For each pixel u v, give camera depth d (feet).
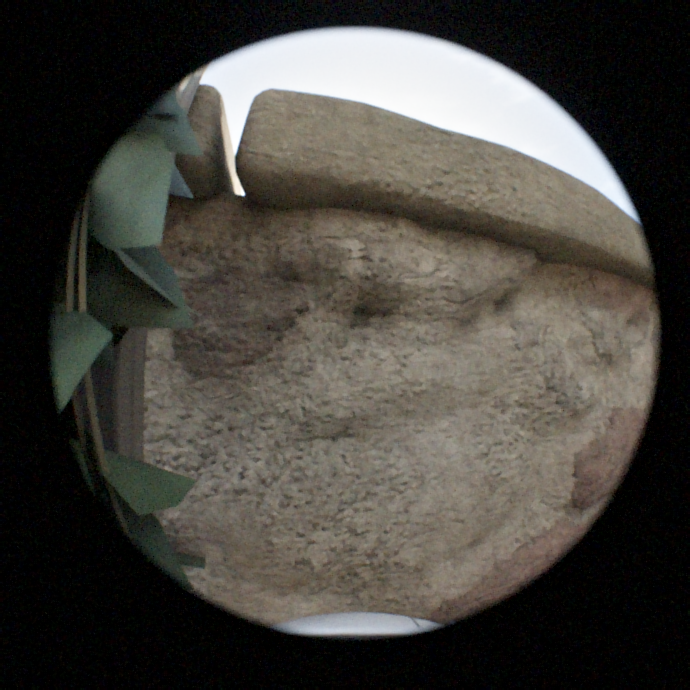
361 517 0.601
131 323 0.250
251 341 0.557
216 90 0.457
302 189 0.518
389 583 0.639
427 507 0.666
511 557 0.693
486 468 0.722
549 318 0.817
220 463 0.551
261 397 0.596
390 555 0.627
